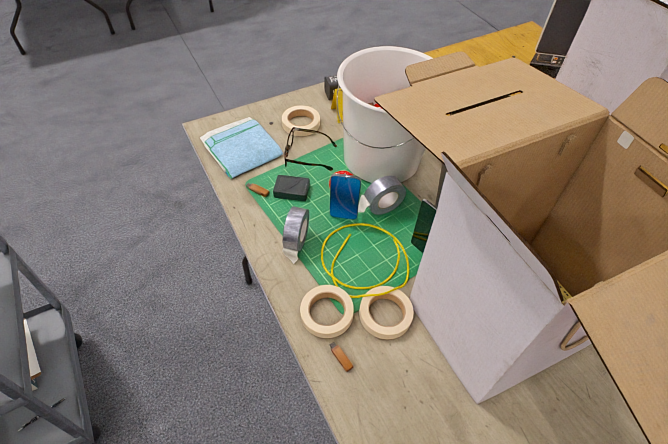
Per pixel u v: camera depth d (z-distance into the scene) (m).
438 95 0.864
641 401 0.534
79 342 1.714
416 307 1.005
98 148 2.426
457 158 0.724
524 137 0.757
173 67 2.892
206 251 2.032
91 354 1.733
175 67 2.892
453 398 0.904
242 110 1.443
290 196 1.201
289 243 1.053
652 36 1.098
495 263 0.679
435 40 3.139
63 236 2.069
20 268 1.417
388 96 0.869
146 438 1.556
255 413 1.612
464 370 0.891
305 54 3.007
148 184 2.274
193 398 1.640
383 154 1.153
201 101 2.685
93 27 3.168
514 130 0.772
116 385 1.664
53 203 2.188
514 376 0.828
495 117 0.803
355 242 1.130
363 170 1.227
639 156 0.780
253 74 2.860
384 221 1.173
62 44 3.032
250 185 1.228
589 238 0.936
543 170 0.850
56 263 1.980
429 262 0.875
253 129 1.347
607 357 0.546
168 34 3.129
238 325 1.816
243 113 1.434
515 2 3.490
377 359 0.951
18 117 2.570
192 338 1.780
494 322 0.735
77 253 2.014
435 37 3.163
